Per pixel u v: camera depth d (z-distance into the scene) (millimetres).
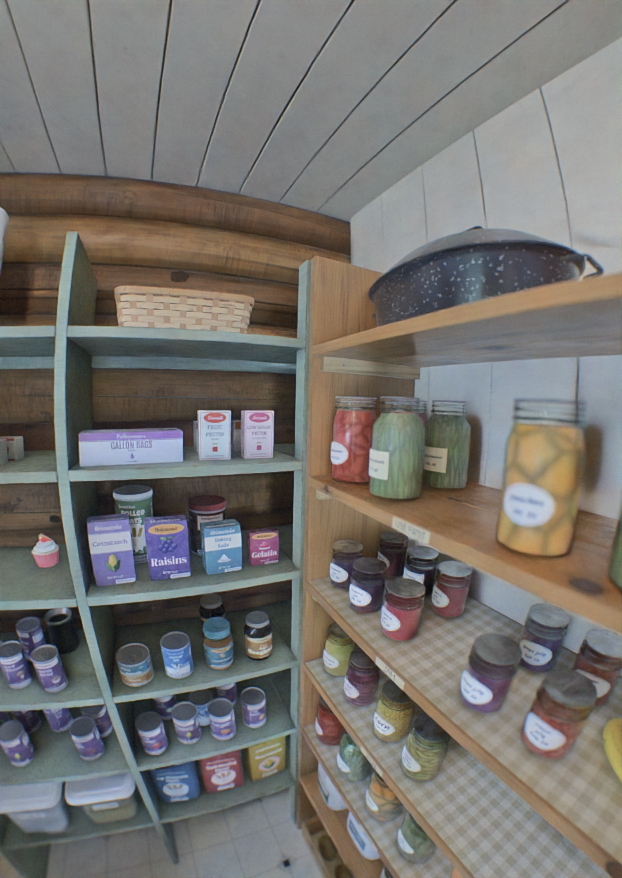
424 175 731
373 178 821
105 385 819
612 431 416
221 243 900
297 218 991
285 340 702
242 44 393
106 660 638
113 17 298
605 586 234
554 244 315
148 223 821
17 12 243
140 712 828
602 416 431
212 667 752
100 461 605
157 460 663
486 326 356
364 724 581
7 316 700
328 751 727
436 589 610
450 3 286
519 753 278
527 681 396
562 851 253
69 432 566
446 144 636
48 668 565
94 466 594
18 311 714
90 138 579
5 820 514
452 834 323
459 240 383
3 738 526
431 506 513
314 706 824
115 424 853
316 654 801
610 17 231
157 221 840
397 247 863
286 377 1053
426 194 736
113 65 393
